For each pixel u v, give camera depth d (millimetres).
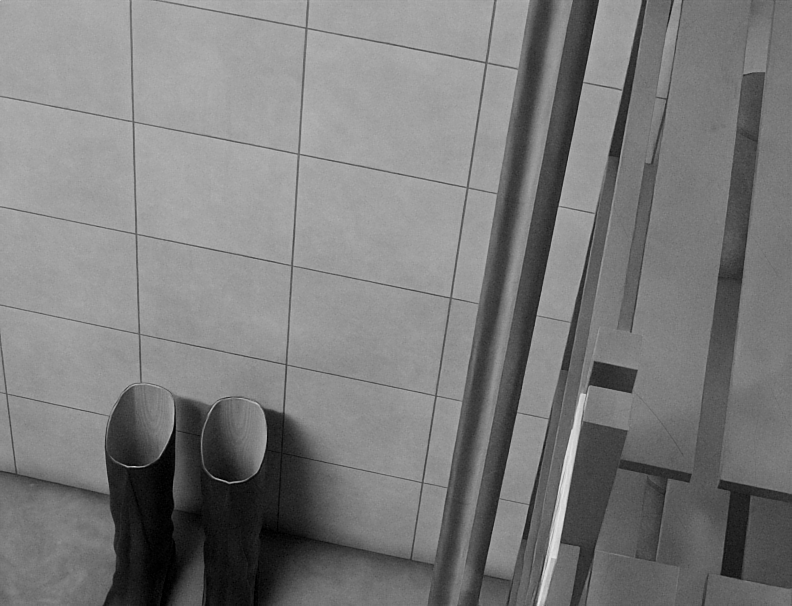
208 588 2844
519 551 2730
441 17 2193
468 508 388
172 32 2289
